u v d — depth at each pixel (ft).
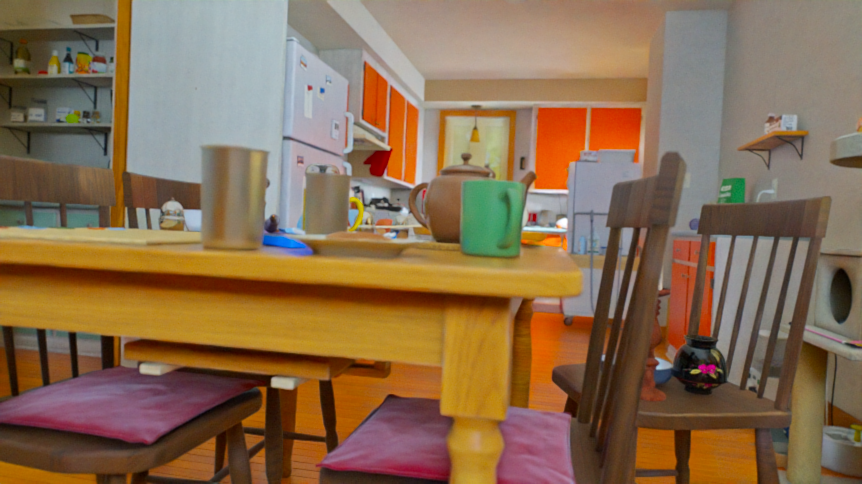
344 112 11.718
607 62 19.464
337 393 8.770
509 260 2.223
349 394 8.744
